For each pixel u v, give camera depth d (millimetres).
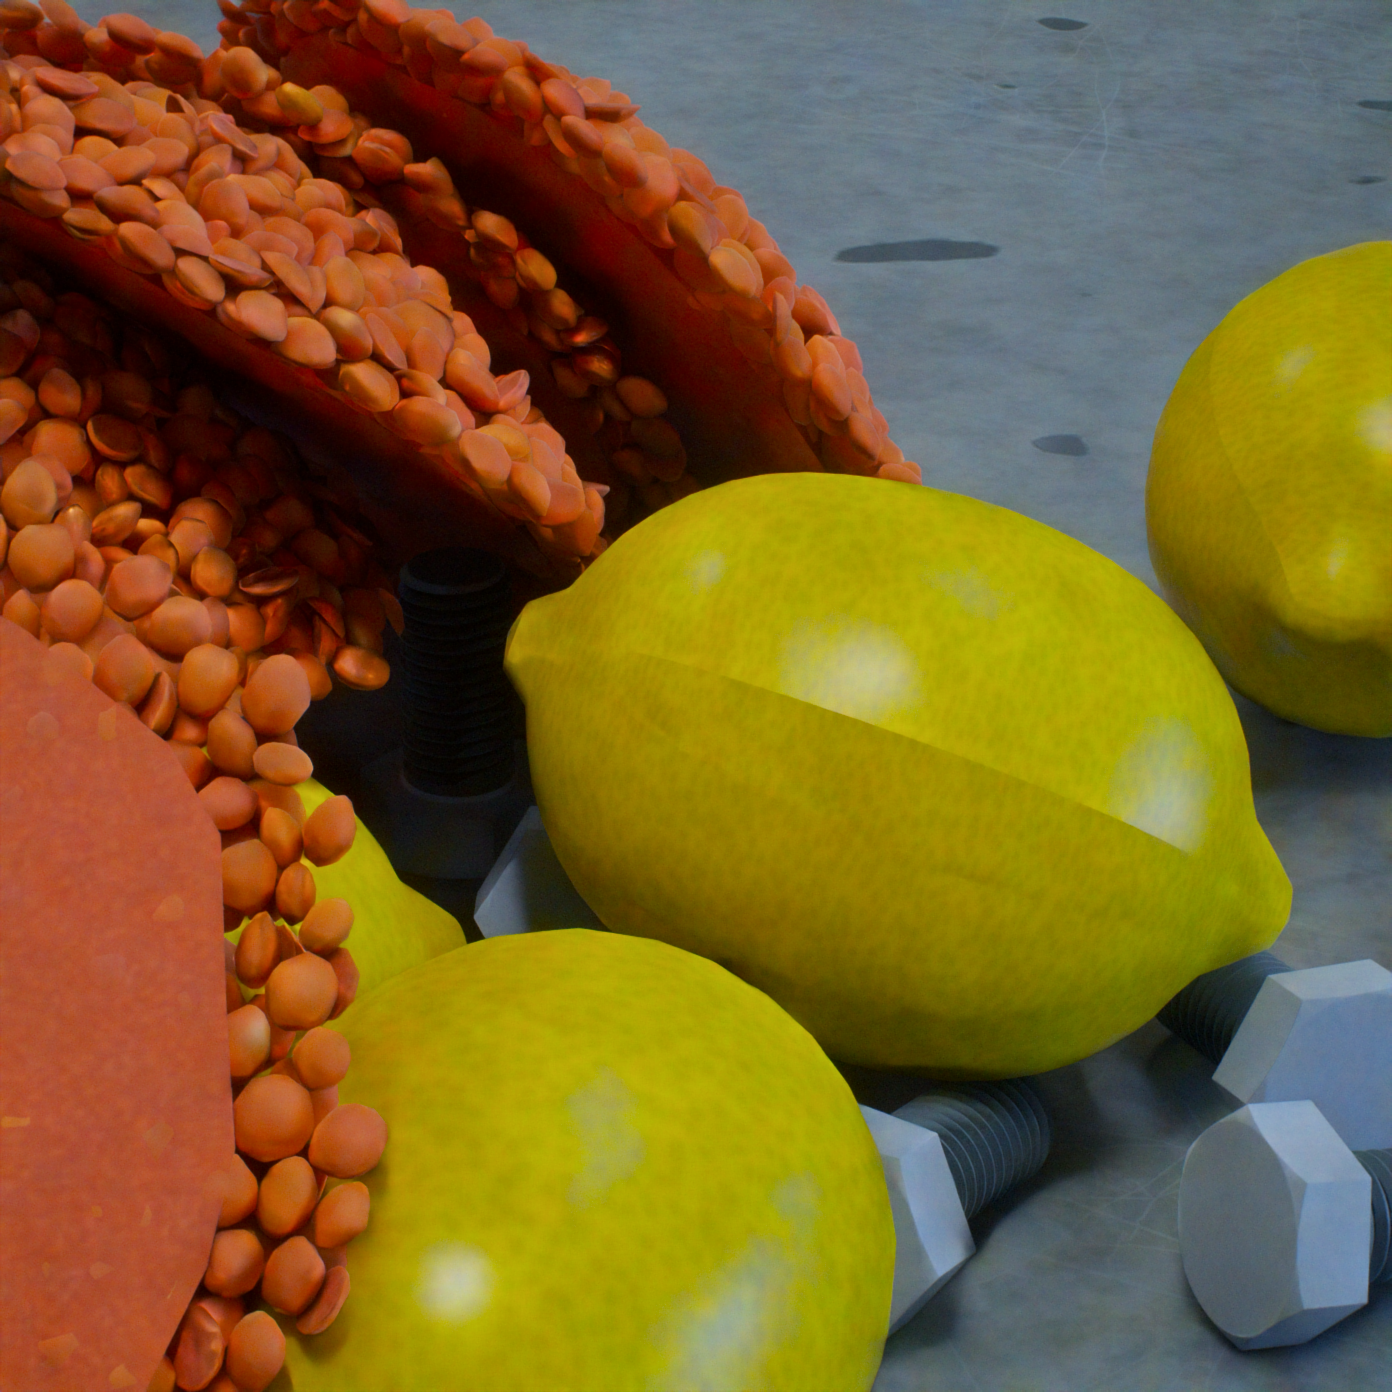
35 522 299
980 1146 345
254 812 286
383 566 465
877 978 336
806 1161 286
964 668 332
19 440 349
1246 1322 332
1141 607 345
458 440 346
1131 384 536
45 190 334
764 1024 295
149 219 336
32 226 350
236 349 353
